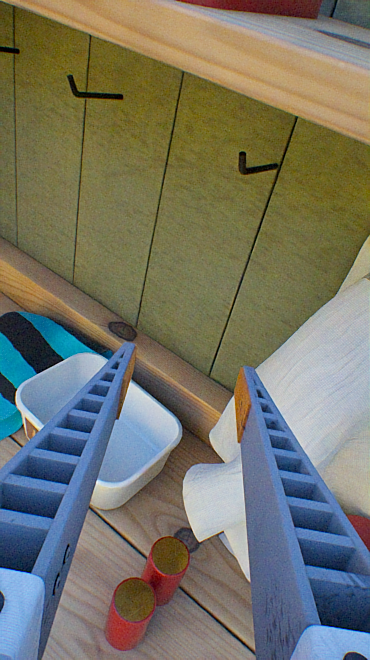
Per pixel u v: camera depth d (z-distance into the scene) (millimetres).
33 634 68
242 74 163
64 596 358
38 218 560
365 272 315
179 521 424
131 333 529
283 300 407
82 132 461
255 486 120
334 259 364
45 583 71
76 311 538
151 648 344
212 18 162
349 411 265
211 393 484
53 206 534
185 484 315
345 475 334
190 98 377
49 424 110
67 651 332
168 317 501
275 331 426
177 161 410
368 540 336
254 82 162
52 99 465
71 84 363
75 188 500
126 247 493
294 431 271
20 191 558
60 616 348
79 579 370
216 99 364
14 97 497
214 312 460
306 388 275
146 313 519
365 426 297
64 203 521
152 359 504
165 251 463
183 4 173
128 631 313
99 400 126
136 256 490
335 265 365
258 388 156
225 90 357
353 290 281
